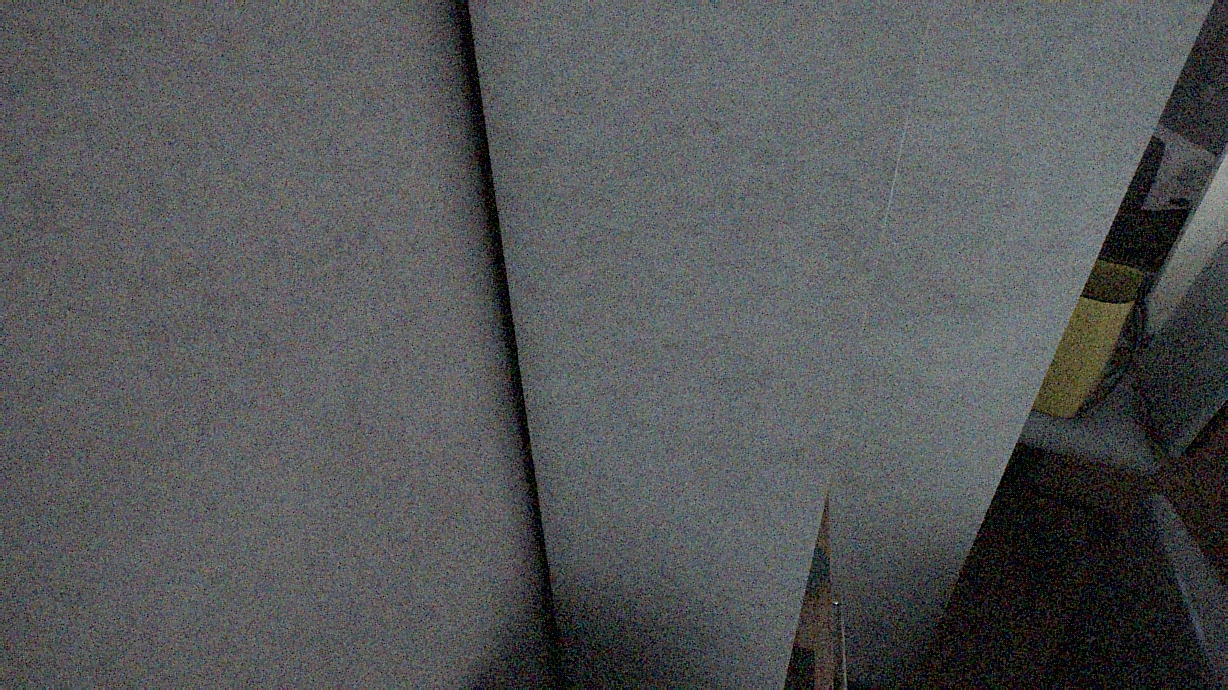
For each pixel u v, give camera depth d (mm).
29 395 170
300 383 267
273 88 235
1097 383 1648
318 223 266
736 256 367
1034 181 837
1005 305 936
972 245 904
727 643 575
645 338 418
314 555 289
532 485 568
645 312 406
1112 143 789
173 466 213
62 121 170
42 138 166
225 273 224
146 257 196
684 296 392
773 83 311
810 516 460
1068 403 1610
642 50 321
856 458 1170
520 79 348
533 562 597
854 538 1279
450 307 385
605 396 456
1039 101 788
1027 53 765
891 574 1303
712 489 474
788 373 399
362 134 287
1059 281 895
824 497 446
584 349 438
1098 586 1196
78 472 184
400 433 347
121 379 193
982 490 1125
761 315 383
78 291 178
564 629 645
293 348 261
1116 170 803
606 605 599
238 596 248
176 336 209
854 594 1368
